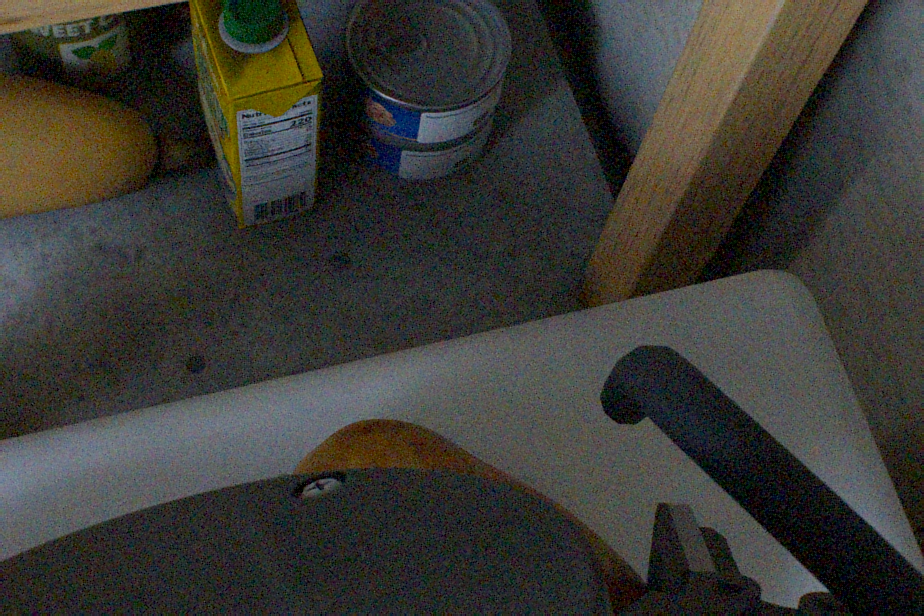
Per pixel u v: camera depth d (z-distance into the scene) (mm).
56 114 619
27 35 637
